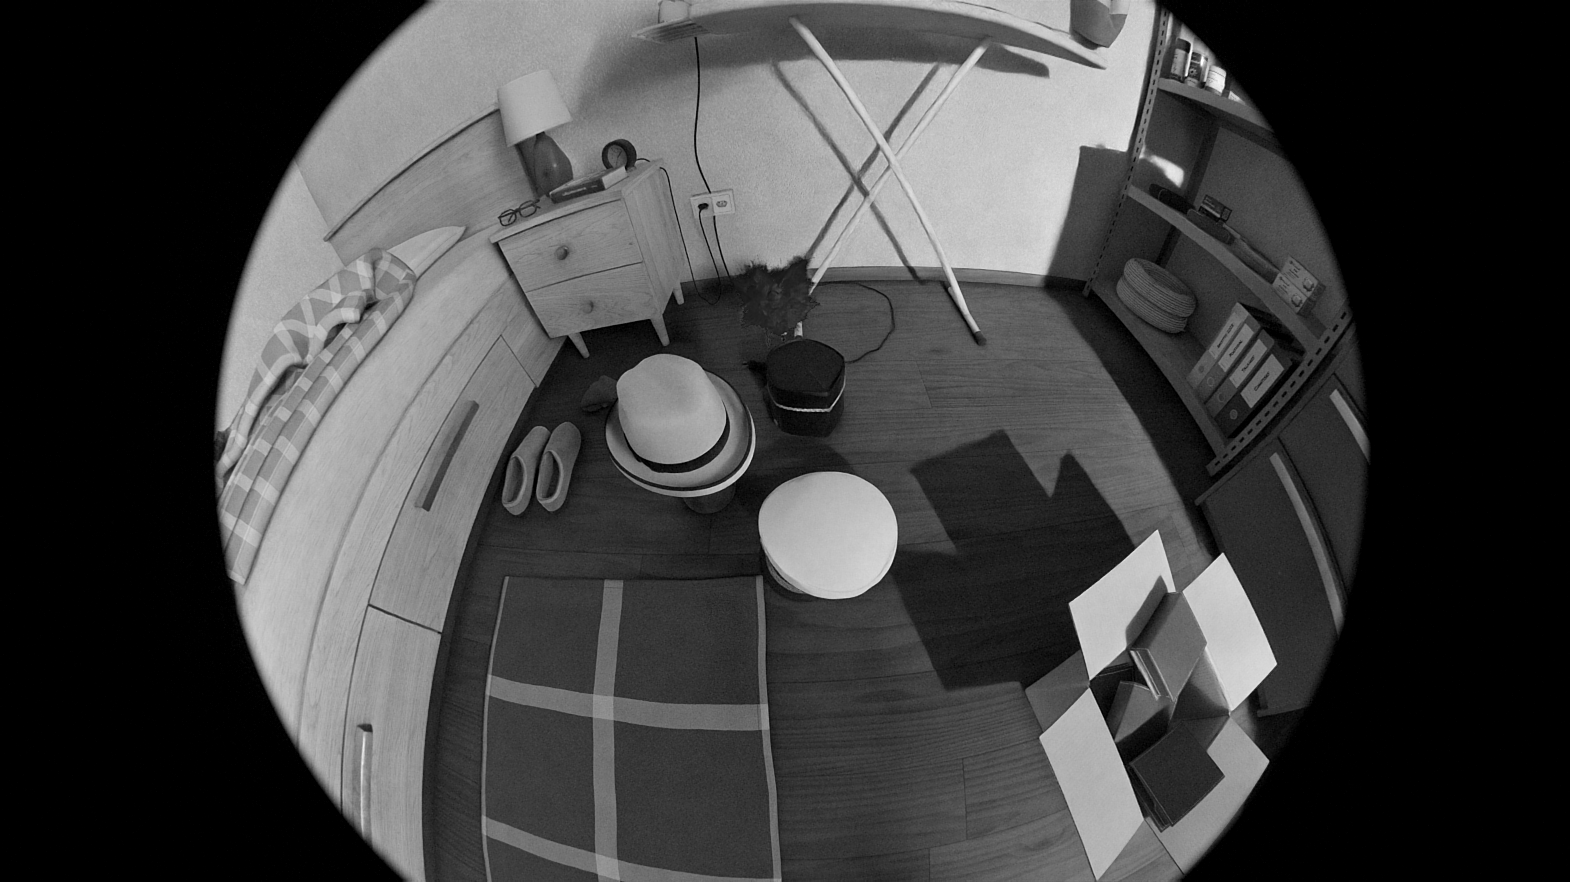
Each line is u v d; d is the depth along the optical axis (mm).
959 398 903
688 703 540
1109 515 669
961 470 779
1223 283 714
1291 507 322
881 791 437
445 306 637
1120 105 592
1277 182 324
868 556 606
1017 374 944
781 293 729
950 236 1116
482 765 426
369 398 446
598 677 565
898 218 1077
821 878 349
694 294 1300
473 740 462
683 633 616
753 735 502
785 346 846
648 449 540
